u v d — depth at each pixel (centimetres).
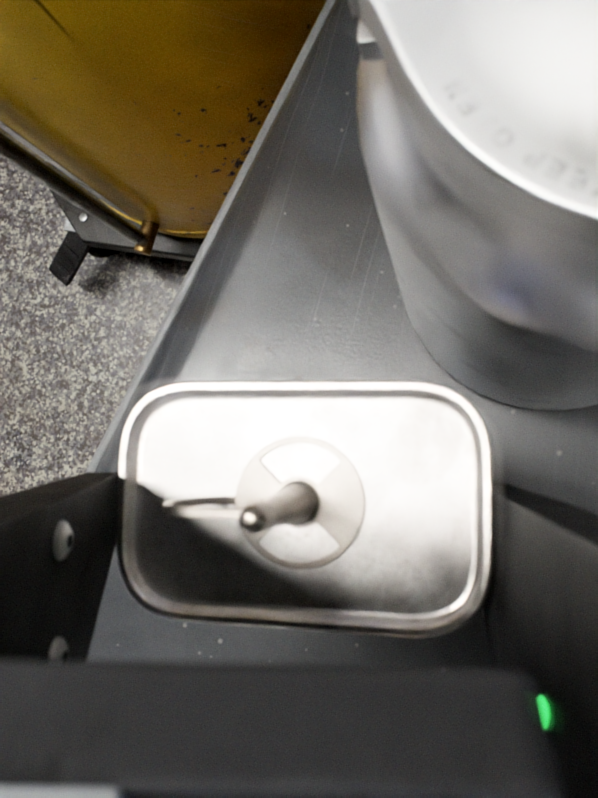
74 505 11.3
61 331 85.1
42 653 10.0
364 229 24.4
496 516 12.5
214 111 46.4
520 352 13.2
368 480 13.2
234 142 50.9
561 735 9.2
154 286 83.0
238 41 41.8
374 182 12.1
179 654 24.6
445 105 8.5
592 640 8.4
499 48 8.4
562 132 8.2
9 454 85.3
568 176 8.1
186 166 51.8
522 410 22.8
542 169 8.2
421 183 11.2
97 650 25.3
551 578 9.7
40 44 35.8
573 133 8.1
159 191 55.7
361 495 13.1
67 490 11.5
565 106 8.2
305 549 13.3
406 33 8.7
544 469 22.6
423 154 10.9
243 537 13.6
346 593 13.1
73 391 84.1
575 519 10.1
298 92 25.9
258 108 48.9
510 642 11.5
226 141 50.3
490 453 12.4
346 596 13.1
